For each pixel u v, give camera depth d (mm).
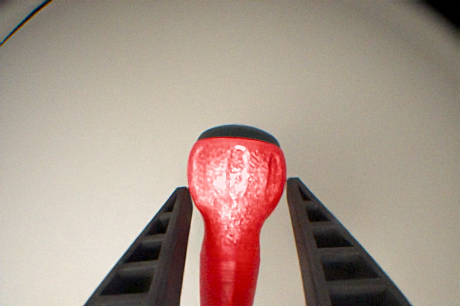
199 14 304
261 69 297
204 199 118
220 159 108
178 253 110
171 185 336
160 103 330
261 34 290
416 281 282
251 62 299
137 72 333
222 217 119
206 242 127
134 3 323
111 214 357
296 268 313
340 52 271
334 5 259
